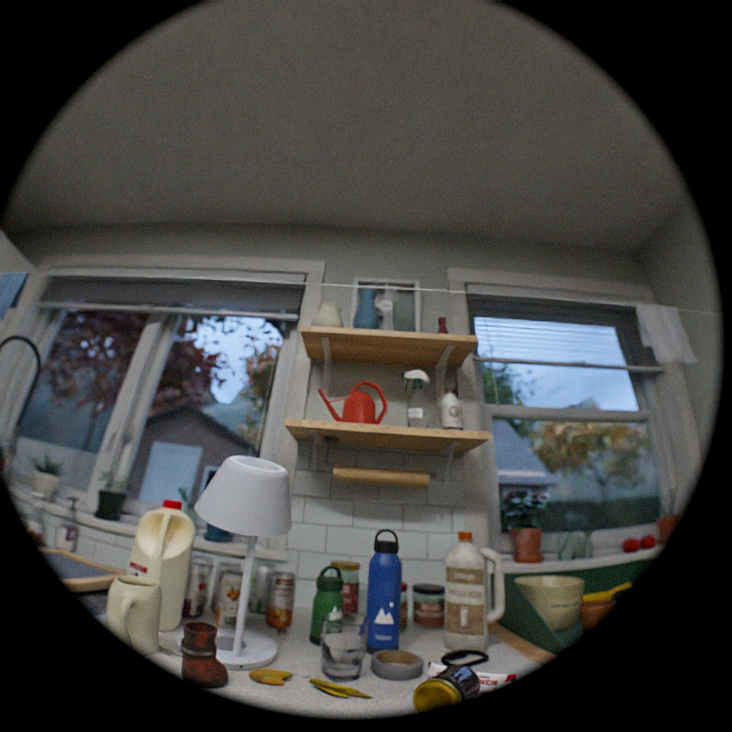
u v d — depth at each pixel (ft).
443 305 4.470
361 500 3.298
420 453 3.517
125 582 1.621
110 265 4.835
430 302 4.494
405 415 3.747
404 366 4.039
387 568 2.117
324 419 3.729
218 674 1.230
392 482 3.049
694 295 3.763
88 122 3.672
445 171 4.206
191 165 4.343
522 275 4.649
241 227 5.217
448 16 2.636
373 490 3.343
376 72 3.207
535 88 3.132
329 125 3.780
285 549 3.066
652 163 3.565
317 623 2.048
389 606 2.006
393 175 4.333
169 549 2.024
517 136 3.659
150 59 3.044
